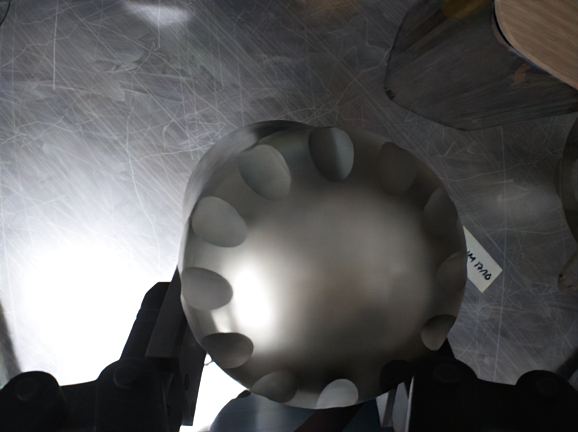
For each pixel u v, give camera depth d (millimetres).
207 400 324
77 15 297
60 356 311
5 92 295
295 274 59
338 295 59
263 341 60
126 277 313
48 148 301
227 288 60
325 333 60
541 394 71
